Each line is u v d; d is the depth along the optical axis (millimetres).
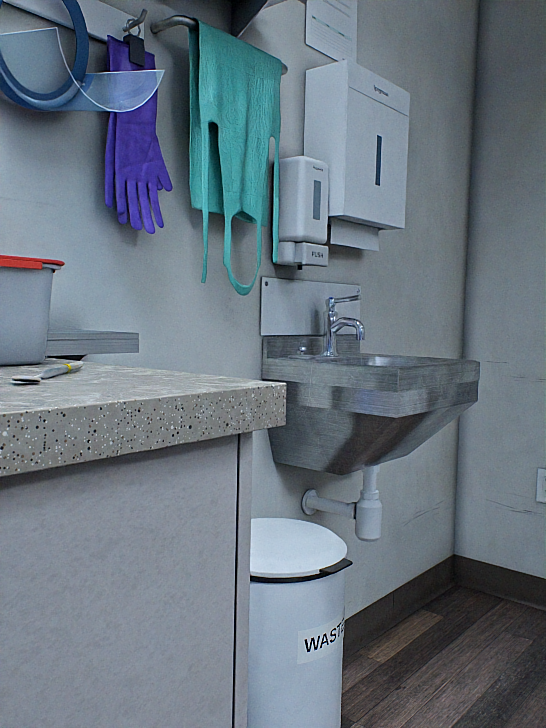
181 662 593
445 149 2177
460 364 1525
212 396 543
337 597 1220
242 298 1475
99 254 1180
